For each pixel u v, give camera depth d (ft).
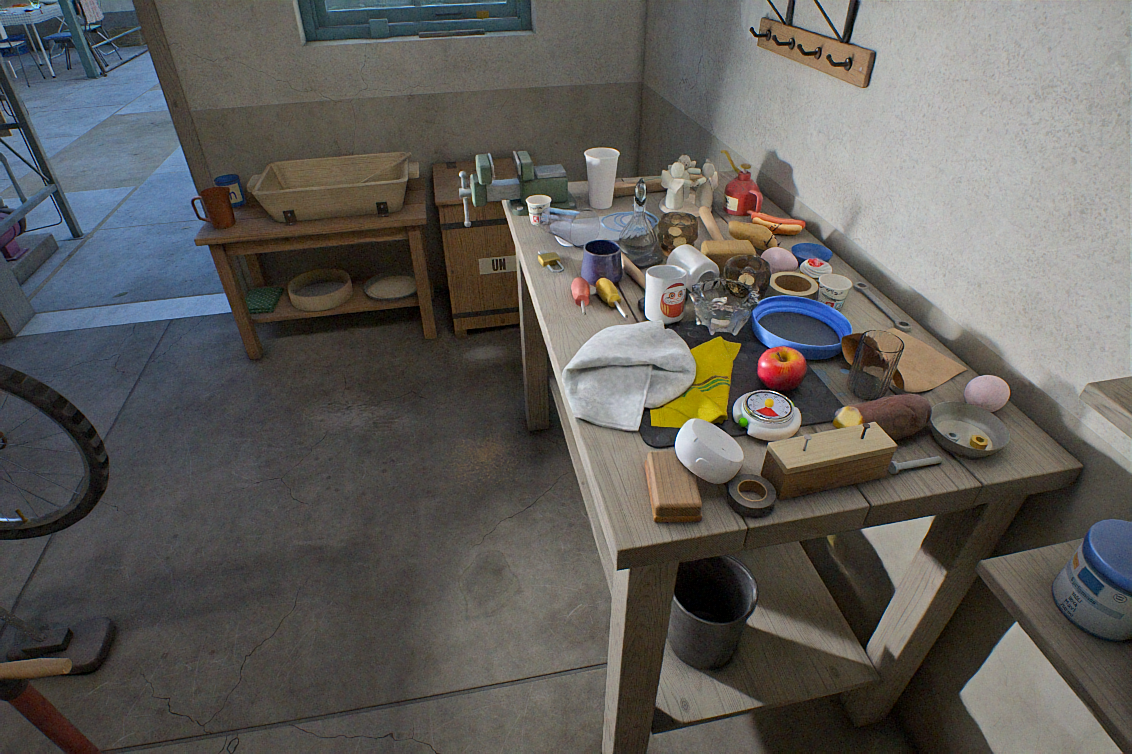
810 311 4.044
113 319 9.501
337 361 8.557
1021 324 3.250
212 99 7.886
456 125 8.670
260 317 8.481
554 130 8.968
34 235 11.321
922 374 3.553
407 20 8.216
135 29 28.596
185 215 12.748
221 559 5.954
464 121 8.659
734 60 6.024
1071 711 3.182
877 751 4.526
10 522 4.252
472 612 5.501
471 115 8.631
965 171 3.484
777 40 4.881
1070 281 2.943
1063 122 2.866
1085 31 2.694
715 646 4.092
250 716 4.771
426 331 8.878
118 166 15.418
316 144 8.457
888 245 4.212
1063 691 3.221
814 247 4.726
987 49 3.221
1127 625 2.400
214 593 5.653
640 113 9.042
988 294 3.440
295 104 8.117
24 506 6.479
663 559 2.715
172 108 7.830
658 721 4.042
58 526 4.269
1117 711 2.252
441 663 5.125
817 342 3.788
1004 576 2.743
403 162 8.204
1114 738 2.222
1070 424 3.034
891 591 4.627
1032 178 3.072
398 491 6.650
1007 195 3.232
